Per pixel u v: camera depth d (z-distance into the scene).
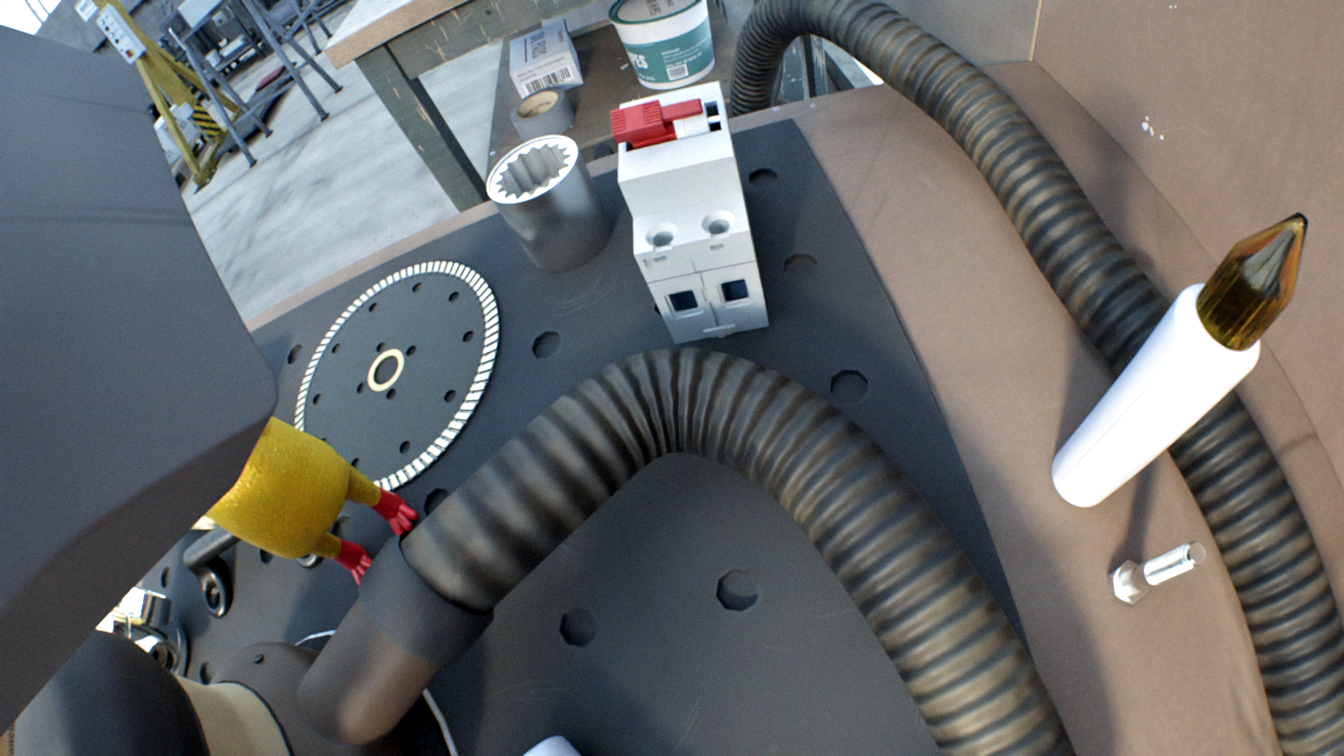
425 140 0.743
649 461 0.173
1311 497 0.142
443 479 0.212
